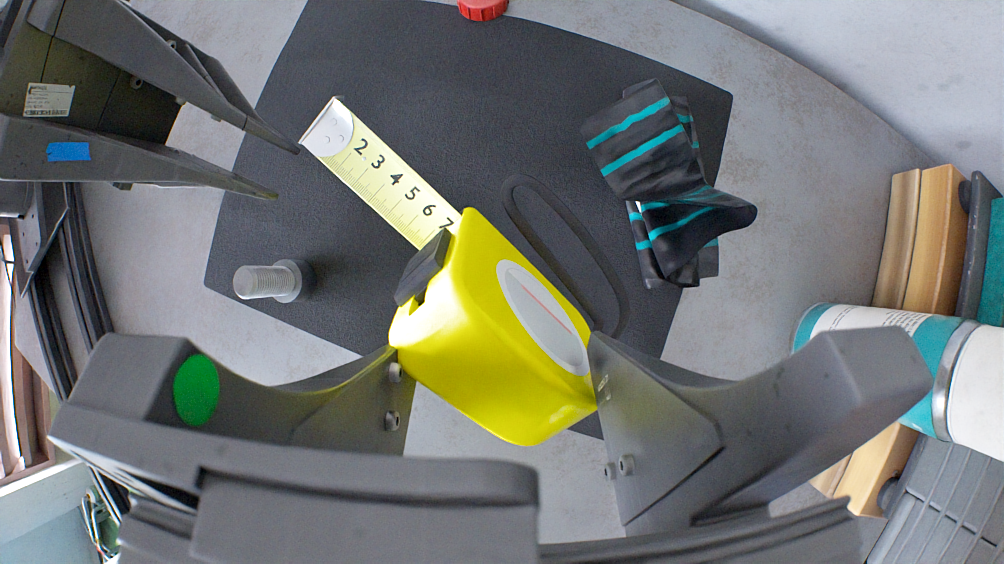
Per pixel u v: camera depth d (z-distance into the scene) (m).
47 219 0.253
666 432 0.081
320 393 0.072
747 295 0.256
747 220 0.208
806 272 0.253
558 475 0.271
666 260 0.230
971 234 0.158
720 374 0.261
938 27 0.133
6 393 0.797
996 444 0.079
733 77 0.247
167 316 0.284
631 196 0.236
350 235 0.265
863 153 0.243
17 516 0.747
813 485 0.248
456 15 0.253
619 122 0.227
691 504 0.070
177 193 0.277
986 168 0.205
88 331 0.265
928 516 0.136
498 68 0.253
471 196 0.260
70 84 0.073
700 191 0.227
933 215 0.190
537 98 0.252
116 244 0.285
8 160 0.055
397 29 0.256
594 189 0.255
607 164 0.233
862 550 0.260
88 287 0.269
